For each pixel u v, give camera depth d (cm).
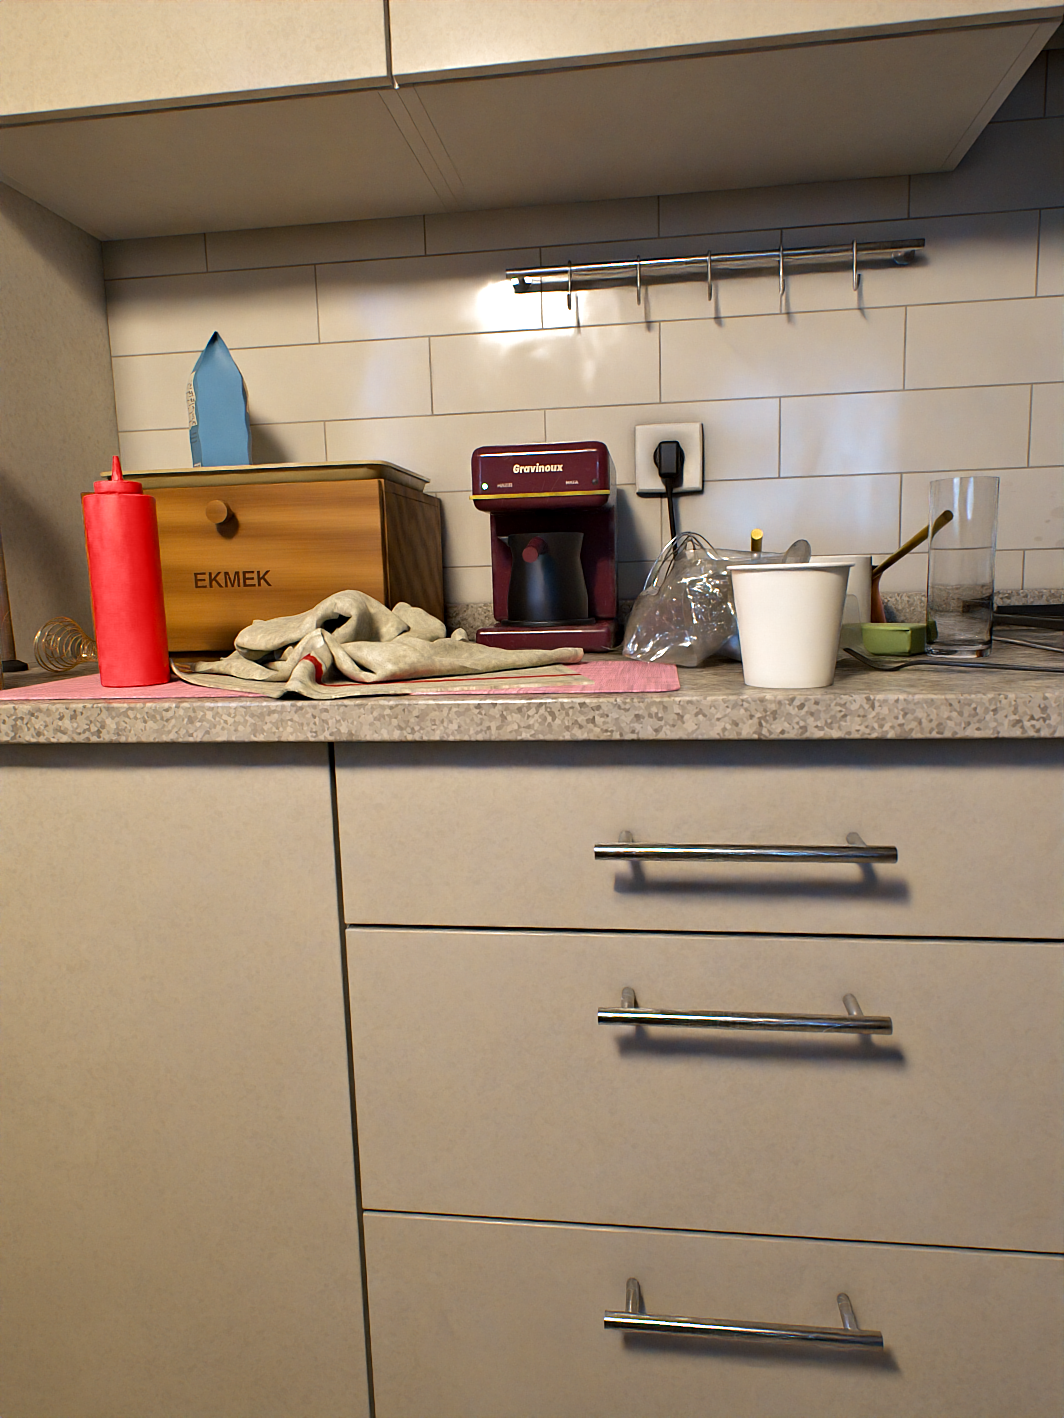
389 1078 72.4
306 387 123.6
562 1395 74.6
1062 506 113.7
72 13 88.9
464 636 86.9
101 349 124.4
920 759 63.6
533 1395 74.9
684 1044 68.8
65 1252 78.8
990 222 110.1
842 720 60.9
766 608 64.1
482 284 118.7
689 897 67.1
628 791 66.6
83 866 73.1
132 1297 78.6
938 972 65.6
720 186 112.4
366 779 69.0
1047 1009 65.0
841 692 62.2
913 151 104.4
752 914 66.7
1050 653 84.7
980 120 97.6
